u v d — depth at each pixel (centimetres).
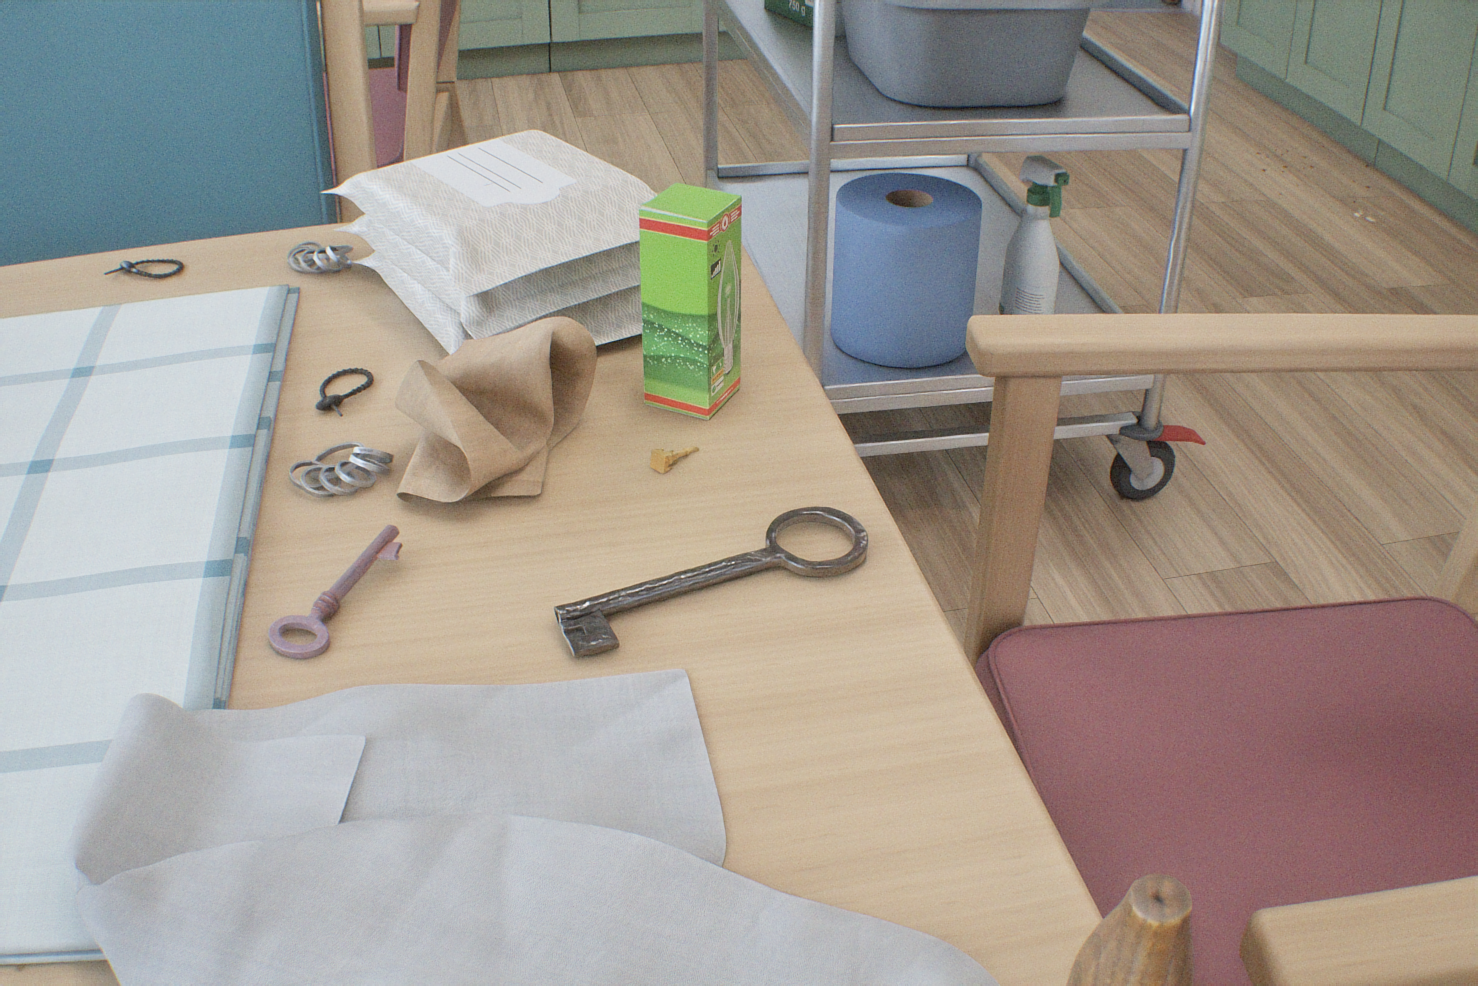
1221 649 99.6
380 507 65.6
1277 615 103.9
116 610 57.0
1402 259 273.9
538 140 84.6
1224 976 75.3
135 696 50.5
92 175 104.1
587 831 46.1
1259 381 228.8
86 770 49.5
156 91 102.6
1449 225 291.2
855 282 181.7
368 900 42.9
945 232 175.1
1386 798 85.4
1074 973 27.7
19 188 103.5
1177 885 26.4
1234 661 98.2
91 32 100.0
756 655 56.9
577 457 69.2
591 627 57.3
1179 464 207.0
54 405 72.5
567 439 70.6
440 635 57.8
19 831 46.9
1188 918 26.0
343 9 105.7
